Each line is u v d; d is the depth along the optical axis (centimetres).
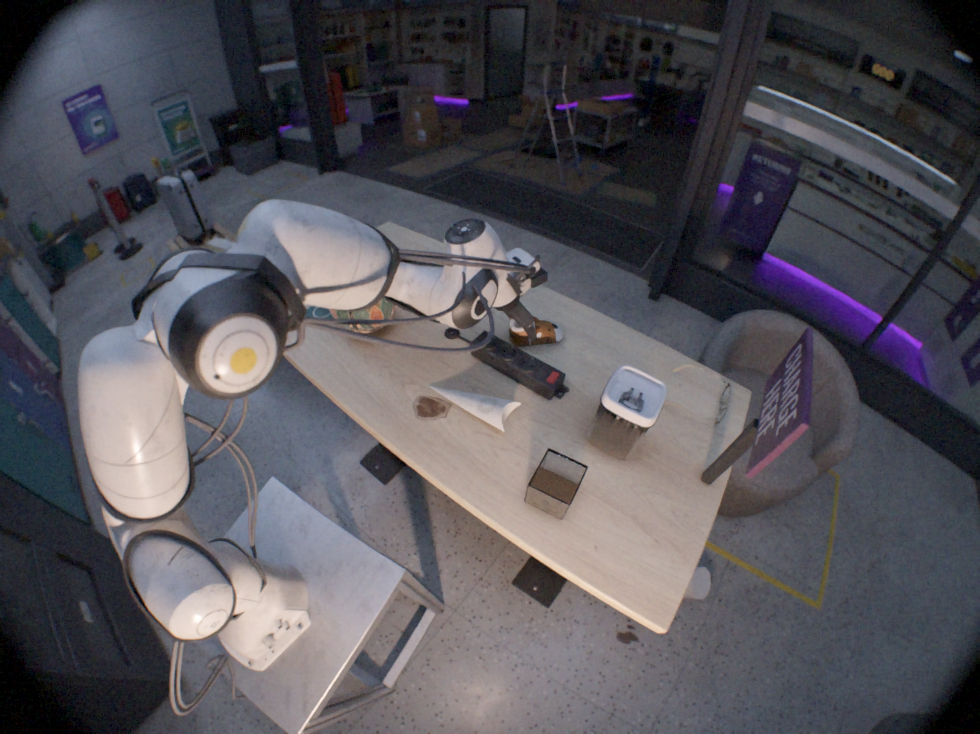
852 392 118.6
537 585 134.2
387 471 165.1
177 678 27.8
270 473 161.2
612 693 106.3
